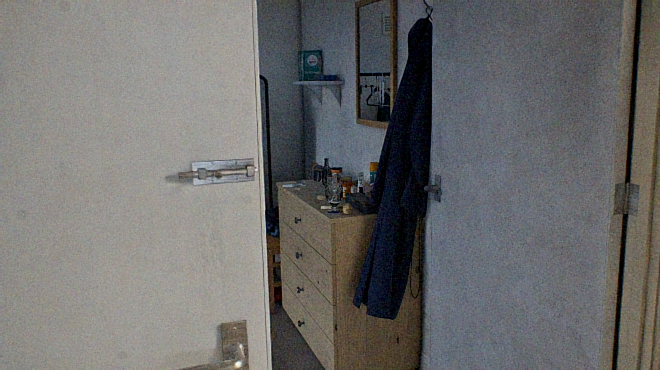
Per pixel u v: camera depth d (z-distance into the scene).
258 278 0.912
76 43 0.778
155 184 0.839
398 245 2.479
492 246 1.913
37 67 0.767
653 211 1.351
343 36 3.476
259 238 0.902
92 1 0.776
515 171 1.765
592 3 1.421
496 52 1.811
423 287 2.719
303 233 2.985
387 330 2.712
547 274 1.660
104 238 0.829
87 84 0.790
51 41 0.768
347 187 2.922
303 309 3.103
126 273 0.846
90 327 0.842
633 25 1.349
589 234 1.490
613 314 1.473
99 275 0.835
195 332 0.893
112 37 0.790
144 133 0.823
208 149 0.855
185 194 0.855
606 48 1.390
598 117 1.431
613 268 1.448
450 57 2.074
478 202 1.973
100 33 0.785
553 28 1.559
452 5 2.034
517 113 1.735
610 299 1.462
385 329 2.708
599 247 1.461
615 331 1.610
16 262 0.797
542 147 1.639
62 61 0.776
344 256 2.582
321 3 3.820
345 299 2.617
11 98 0.763
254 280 0.910
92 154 0.806
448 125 2.123
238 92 0.856
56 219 0.805
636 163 1.387
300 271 3.102
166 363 0.887
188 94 0.834
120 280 0.845
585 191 1.493
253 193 0.887
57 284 0.819
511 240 1.811
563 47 1.528
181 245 0.865
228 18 0.835
